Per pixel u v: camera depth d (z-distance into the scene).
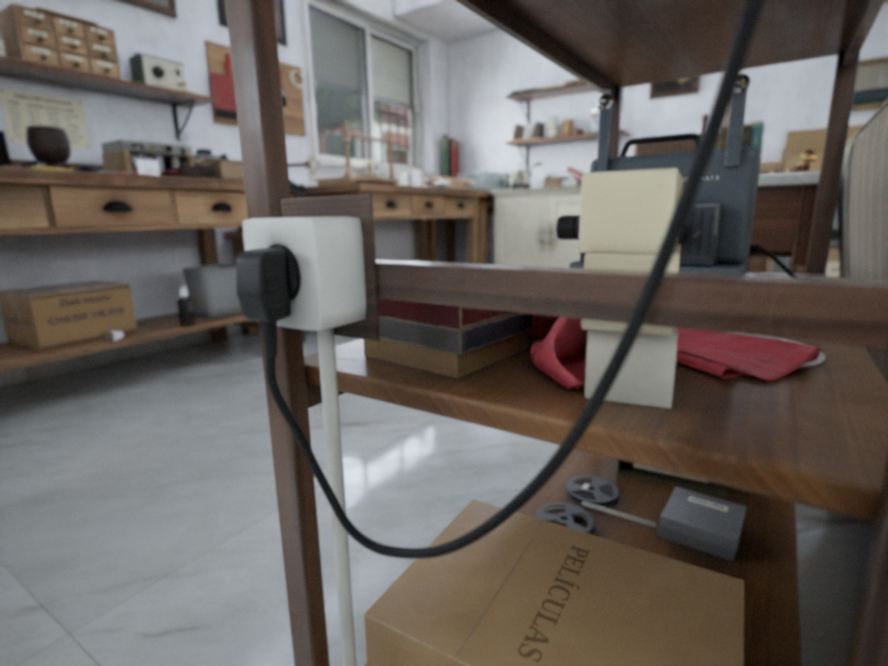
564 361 0.417
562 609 0.458
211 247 2.760
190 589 0.949
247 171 0.394
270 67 0.373
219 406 1.880
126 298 2.124
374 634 0.455
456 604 0.467
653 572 0.503
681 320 0.239
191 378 2.220
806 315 0.211
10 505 1.245
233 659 0.796
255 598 0.924
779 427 0.293
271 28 0.370
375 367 0.426
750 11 0.181
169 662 0.793
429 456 1.457
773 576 0.731
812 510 1.160
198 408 1.864
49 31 2.003
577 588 0.484
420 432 1.620
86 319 1.998
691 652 0.411
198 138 2.737
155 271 2.626
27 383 2.194
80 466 1.437
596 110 3.834
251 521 1.160
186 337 2.794
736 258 0.704
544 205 3.872
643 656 0.408
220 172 2.204
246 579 0.973
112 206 1.848
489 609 0.460
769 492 0.253
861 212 0.772
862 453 0.260
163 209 2.022
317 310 0.314
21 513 1.209
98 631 0.856
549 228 3.887
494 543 0.552
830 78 3.135
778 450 0.265
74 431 1.679
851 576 0.950
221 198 2.224
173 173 2.082
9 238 2.113
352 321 0.340
